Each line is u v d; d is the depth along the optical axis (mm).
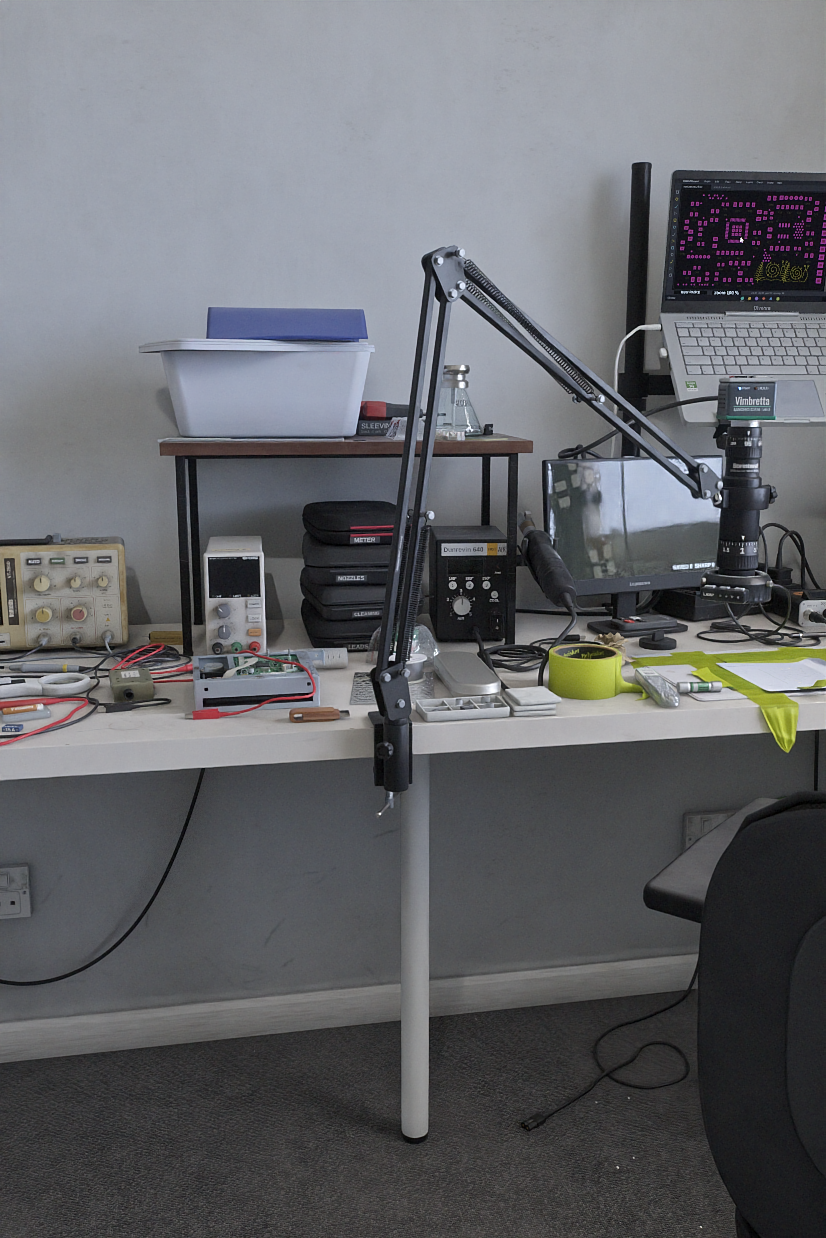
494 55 1716
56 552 1531
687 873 1042
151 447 1732
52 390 1689
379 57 1685
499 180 1754
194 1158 1638
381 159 1714
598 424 1861
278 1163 1627
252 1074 1837
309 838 1907
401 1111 1679
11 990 1860
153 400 1719
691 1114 1737
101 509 1736
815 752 2042
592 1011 2022
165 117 1645
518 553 1879
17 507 1712
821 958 742
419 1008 1624
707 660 1517
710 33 1771
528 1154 1646
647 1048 1909
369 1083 1813
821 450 1947
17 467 1701
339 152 1700
